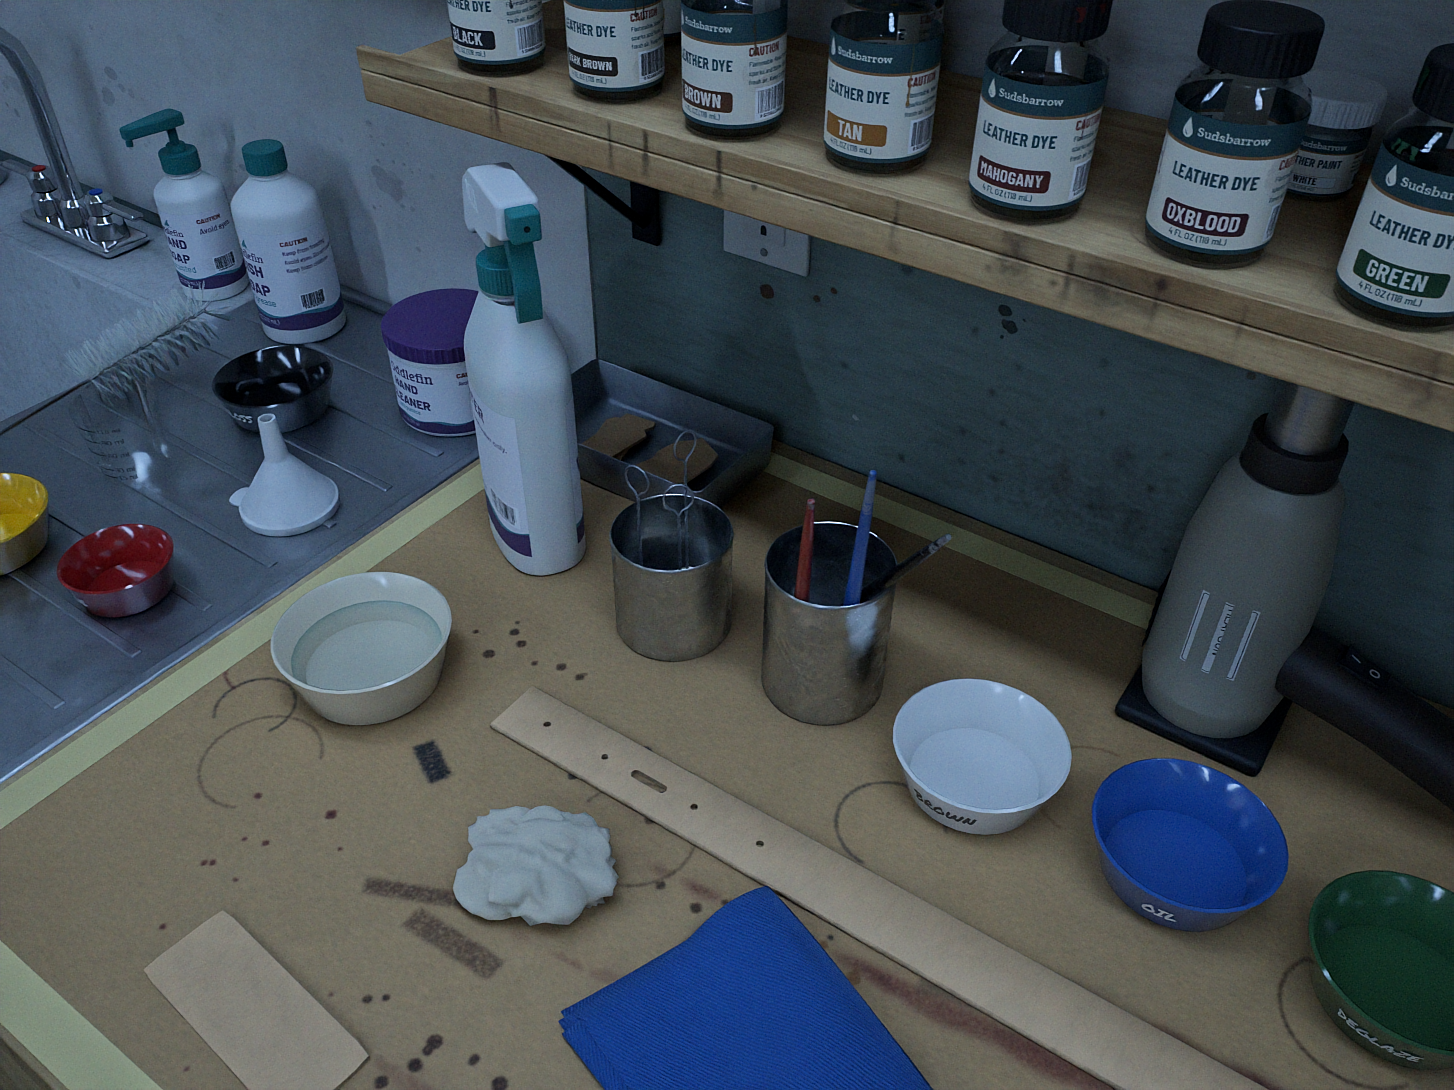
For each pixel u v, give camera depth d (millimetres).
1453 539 679
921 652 762
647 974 584
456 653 759
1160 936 608
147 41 1149
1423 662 729
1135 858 639
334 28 988
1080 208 560
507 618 783
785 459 919
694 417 933
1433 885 593
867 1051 545
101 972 590
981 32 683
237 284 1189
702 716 719
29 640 805
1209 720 684
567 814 637
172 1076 551
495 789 677
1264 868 617
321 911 617
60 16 1213
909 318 814
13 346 1403
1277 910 620
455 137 973
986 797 670
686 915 616
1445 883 633
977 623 782
